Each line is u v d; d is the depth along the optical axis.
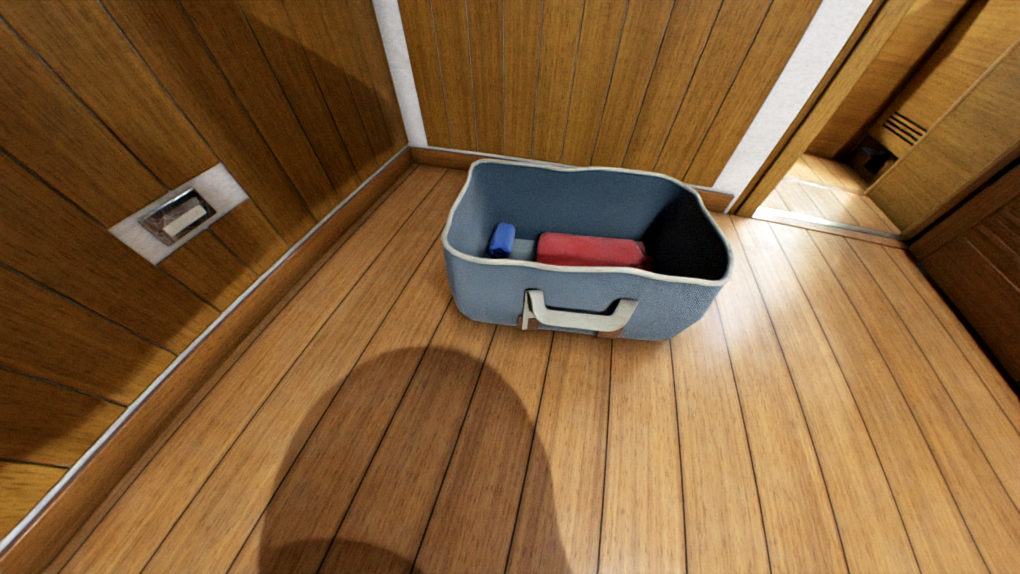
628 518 0.360
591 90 0.670
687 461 0.403
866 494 0.363
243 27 0.414
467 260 0.396
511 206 0.665
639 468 0.398
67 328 0.304
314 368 0.494
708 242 0.456
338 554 0.334
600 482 0.388
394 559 0.333
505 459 0.407
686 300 0.401
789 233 0.750
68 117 0.272
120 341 0.356
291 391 0.467
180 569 0.313
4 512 0.268
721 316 0.570
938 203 0.698
